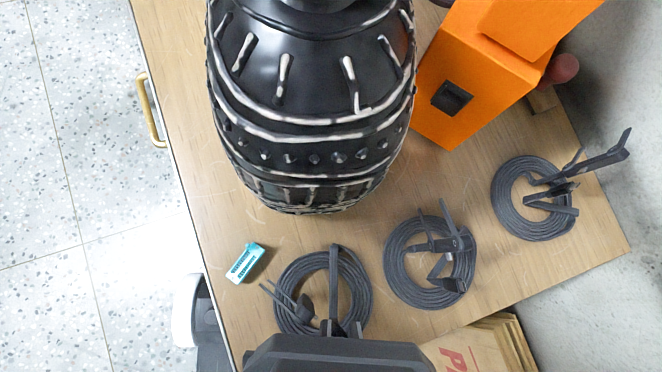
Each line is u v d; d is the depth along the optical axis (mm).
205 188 349
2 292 988
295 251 347
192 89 368
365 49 144
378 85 151
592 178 404
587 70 377
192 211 343
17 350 964
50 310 993
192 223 341
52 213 1045
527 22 204
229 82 149
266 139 157
